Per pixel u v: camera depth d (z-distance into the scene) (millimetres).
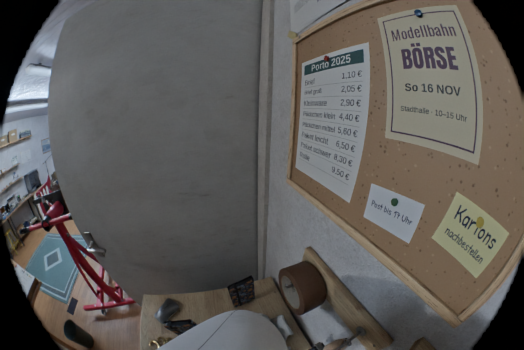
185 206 487
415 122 90
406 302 88
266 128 428
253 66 416
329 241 243
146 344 169
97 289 552
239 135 484
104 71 212
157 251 490
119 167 343
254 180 564
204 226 544
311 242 297
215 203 532
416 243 92
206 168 477
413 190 101
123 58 231
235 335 56
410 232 101
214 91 402
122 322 480
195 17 274
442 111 61
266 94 395
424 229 86
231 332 59
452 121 53
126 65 247
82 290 451
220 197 532
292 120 290
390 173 126
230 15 312
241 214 593
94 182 304
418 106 83
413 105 87
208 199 515
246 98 449
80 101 195
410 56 70
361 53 122
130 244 427
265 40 348
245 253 683
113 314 492
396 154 117
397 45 77
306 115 254
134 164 367
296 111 282
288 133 345
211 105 415
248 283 381
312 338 278
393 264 111
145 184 402
